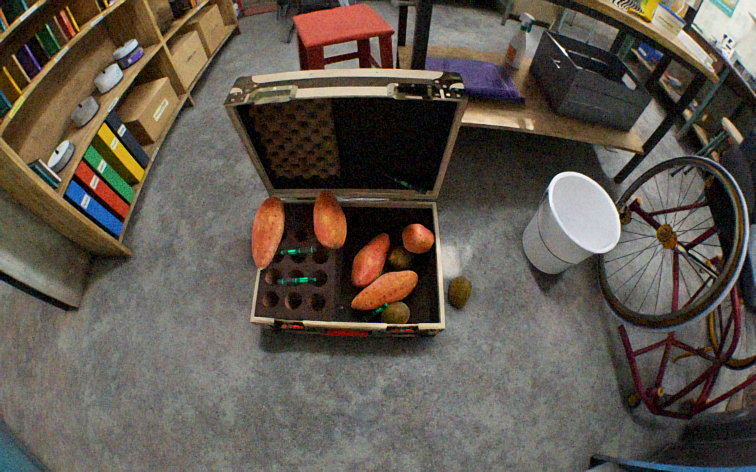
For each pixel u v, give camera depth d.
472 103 0.930
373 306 0.799
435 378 0.786
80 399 0.677
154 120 1.045
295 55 1.496
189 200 1.055
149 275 0.916
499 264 0.934
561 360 0.787
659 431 0.614
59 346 0.757
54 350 0.745
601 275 0.874
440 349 0.822
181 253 0.955
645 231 0.990
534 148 1.168
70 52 0.597
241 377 0.781
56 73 0.564
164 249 0.962
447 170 1.100
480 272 0.923
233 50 1.589
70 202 0.637
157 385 0.748
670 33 0.411
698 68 0.423
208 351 0.810
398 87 0.532
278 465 0.670
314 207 0.772
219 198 1.054
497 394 0.757
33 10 0.227
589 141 0.891
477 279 0.913
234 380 0.776
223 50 1.605
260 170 0.746
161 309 0.862
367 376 0.791
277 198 0.775
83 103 0.680
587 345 0.801
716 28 0.715
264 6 1.950
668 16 0.374
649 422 0.642
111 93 0.770
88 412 0.661
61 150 0.596
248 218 1.014
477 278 0.915
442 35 1.614
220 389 0.761
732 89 0.742
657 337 0.784
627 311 0.680
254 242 0.717
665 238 0.622
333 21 0.833
